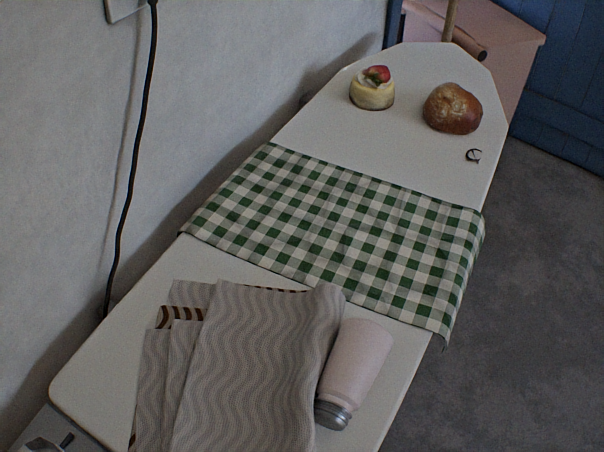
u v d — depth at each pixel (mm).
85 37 390
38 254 436
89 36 394
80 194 466
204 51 565
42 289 457
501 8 1733
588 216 1895
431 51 963
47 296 467
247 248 586
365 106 793
